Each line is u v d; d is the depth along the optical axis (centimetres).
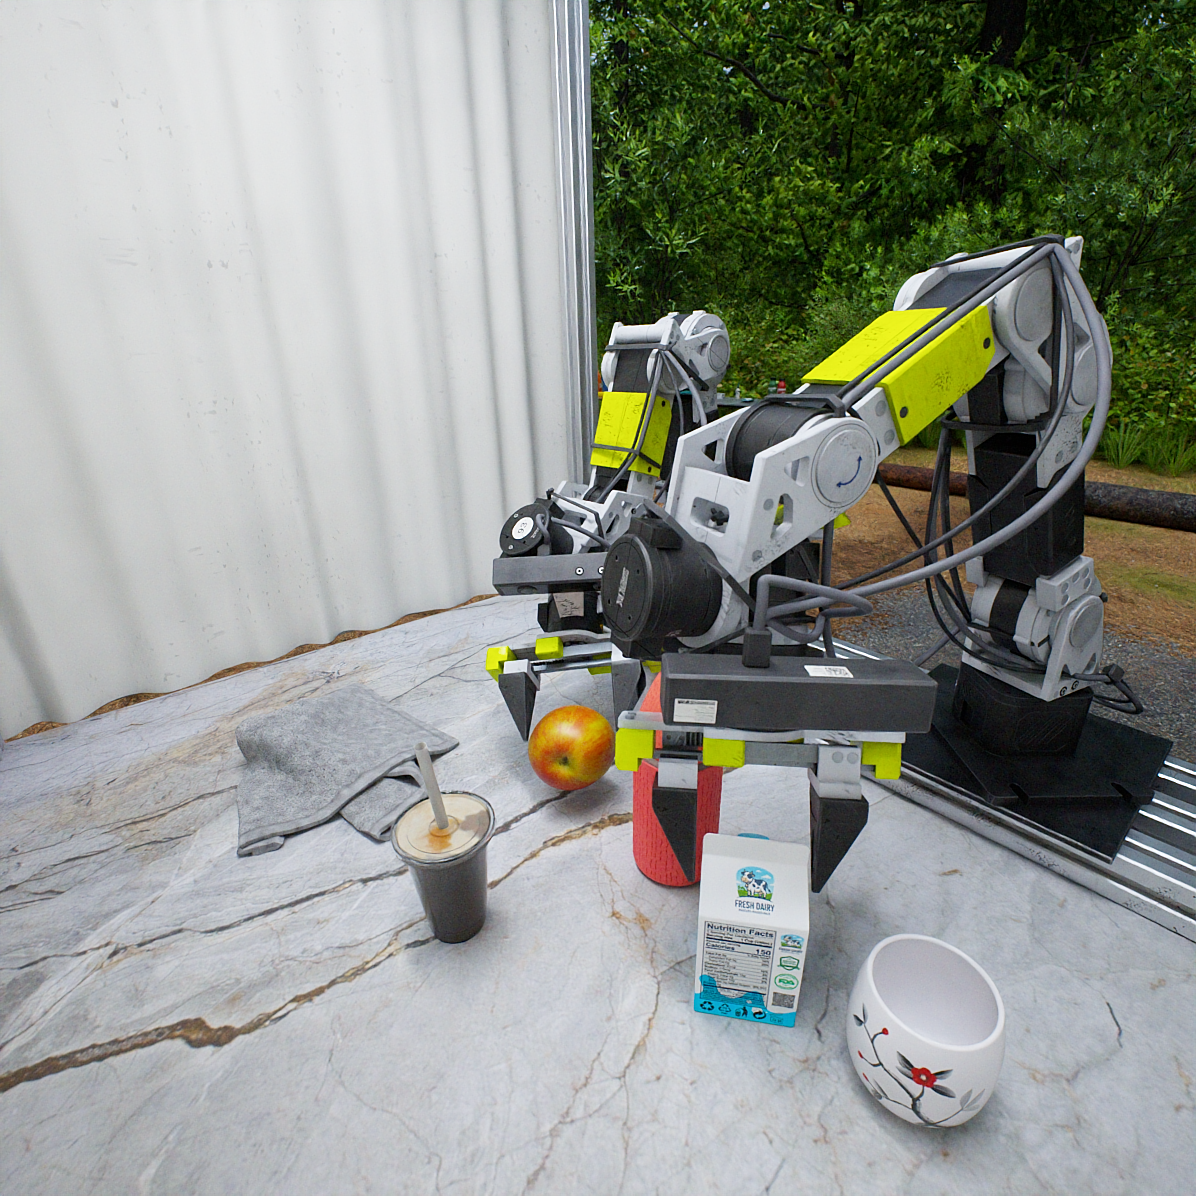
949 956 33.3
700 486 34.5
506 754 62.6
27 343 60.4
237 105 66.3
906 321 35.5
